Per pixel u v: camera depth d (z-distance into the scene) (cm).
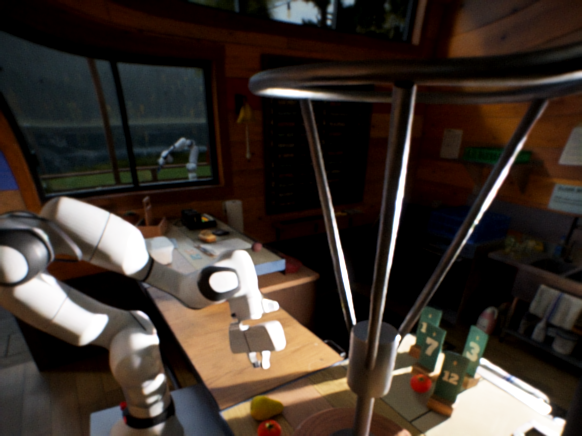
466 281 307.7
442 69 25.9
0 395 249.6
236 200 283.2
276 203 320.6
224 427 95.2
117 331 83.7
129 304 290.3
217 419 110.1
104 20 208.0
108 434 104.5
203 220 254.9
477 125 326.3
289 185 318.4
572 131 269.3
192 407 114.6
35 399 246.6
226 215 301.2
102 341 83.9
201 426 107.7
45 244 62.1
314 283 224.7
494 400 102.0
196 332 132.3
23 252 58.9
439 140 364.3
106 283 273.1
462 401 101.6
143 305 297.0
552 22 271.5
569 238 287.2
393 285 381.3
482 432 91.6
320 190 59.7
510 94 50.6
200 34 233.2
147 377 78.4
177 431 101.3
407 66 26.4
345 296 64.1
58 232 62.9
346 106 314.0
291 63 272.6
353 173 349.9
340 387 106.0
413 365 110.1
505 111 302.6
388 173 33.2
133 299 290.2
